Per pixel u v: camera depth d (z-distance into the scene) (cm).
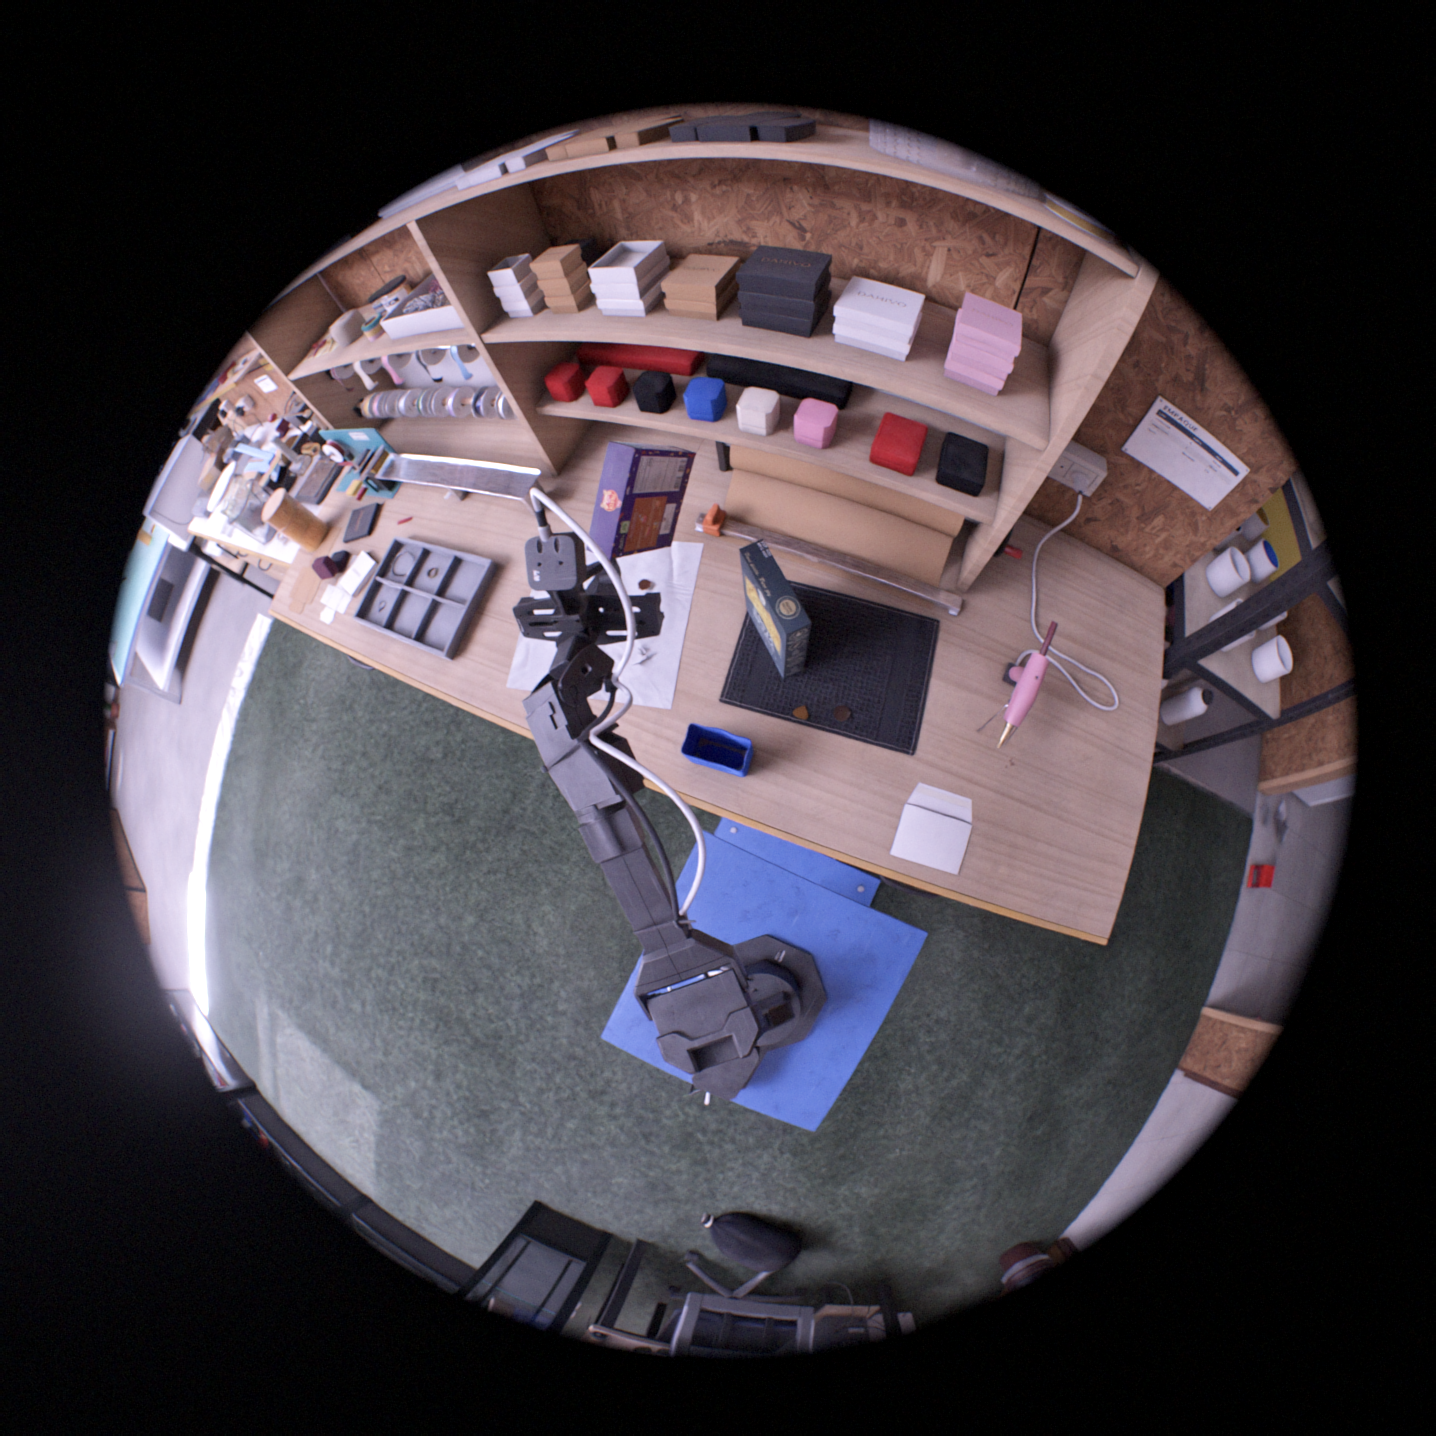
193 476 115.2
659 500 58.5
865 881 158.6
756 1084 79.0
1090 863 72.7
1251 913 138.4
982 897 73.6
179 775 195.8
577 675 43.5
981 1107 139.3
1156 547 72.8
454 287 45.7
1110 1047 138.0
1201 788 153.3
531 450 96.8
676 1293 122.6
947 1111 141.2
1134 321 23.7
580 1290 92.5
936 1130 139.1
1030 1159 130.6
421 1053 157.6
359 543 97.1
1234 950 136.5
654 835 40.2
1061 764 76.4
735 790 79.9
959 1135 137.9
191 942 173.5
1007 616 81.9
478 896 168.6
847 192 37.5
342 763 183.6
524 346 66.4
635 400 75.3
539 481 94.7
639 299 50.3
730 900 86.0
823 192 38.6
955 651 81.5
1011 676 77.6
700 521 87.6
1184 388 39.1
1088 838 73.5
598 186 42.3
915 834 75.8
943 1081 144.1
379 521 97.7
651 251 45.7
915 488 68.2
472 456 98.4
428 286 57.4
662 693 83.6
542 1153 146.4
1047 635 68.0
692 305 50.1
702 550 88.2
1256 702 69.4
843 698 81.1
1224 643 62.4
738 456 81.3
